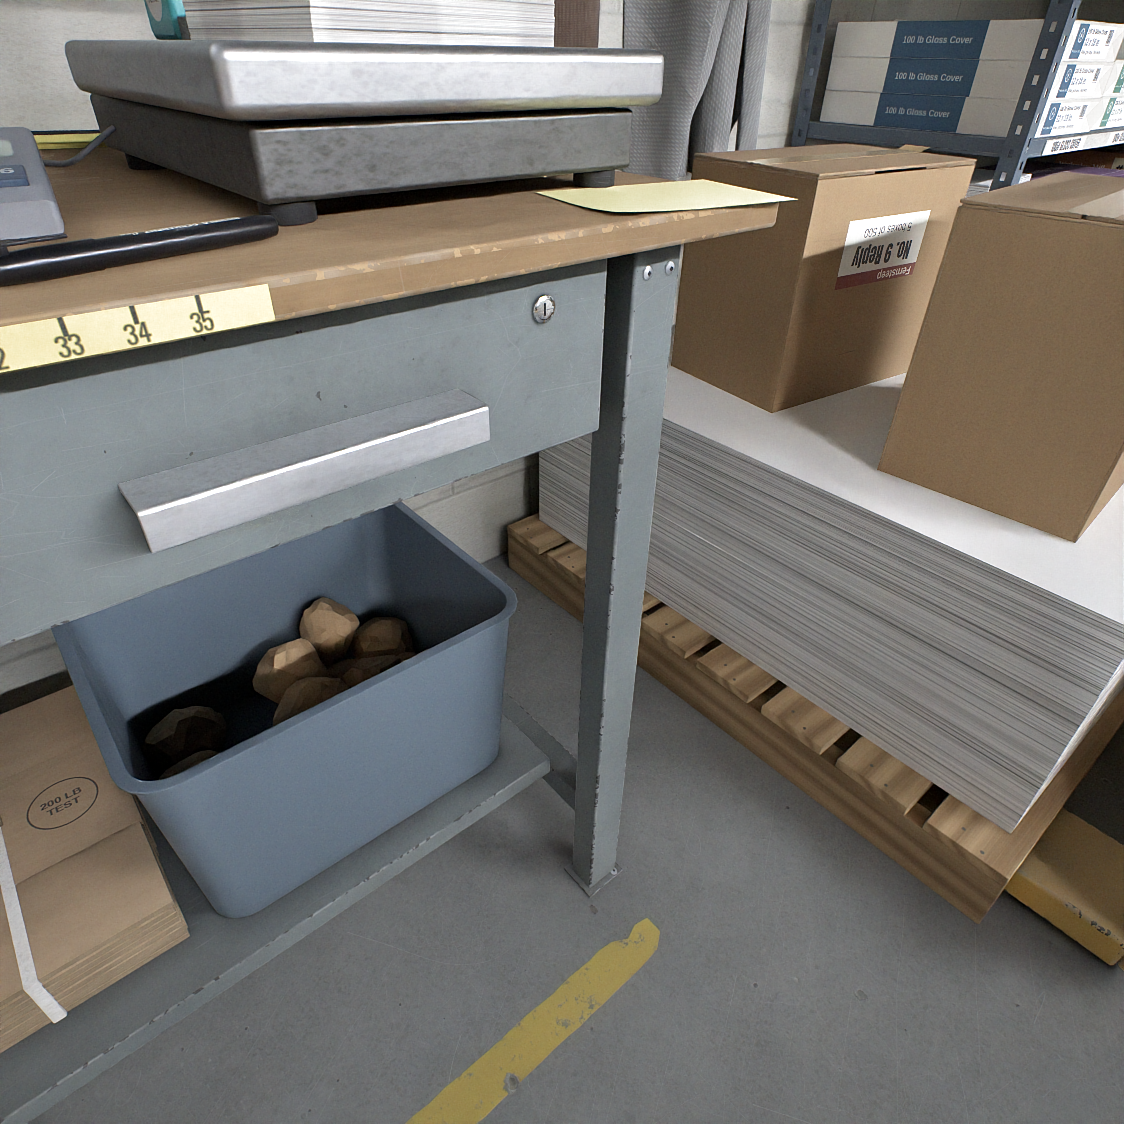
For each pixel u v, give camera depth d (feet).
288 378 1.262
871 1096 2.679
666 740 4.048
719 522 3.838
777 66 5.048
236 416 1.234
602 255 1.427
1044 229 2.592
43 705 3.016
